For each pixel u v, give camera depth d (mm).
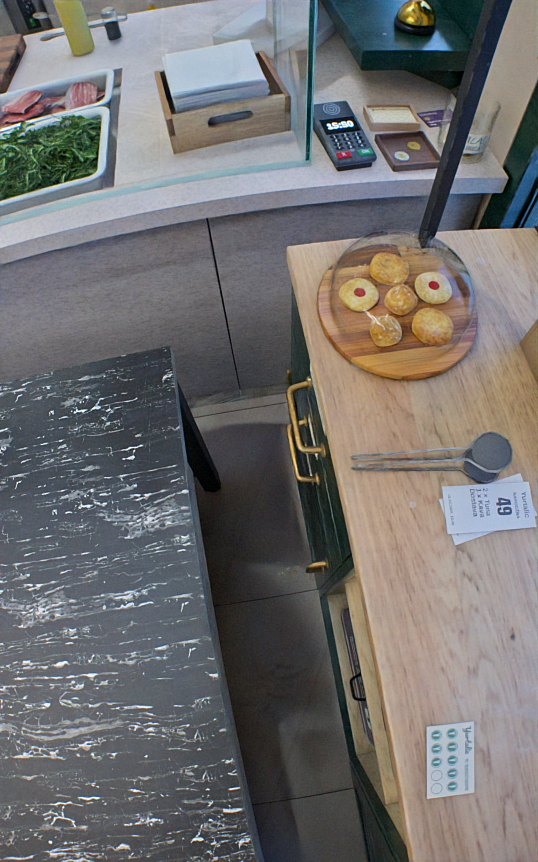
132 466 780
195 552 731
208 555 1463
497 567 542
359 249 685
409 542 555
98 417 810
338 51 956
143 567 724
